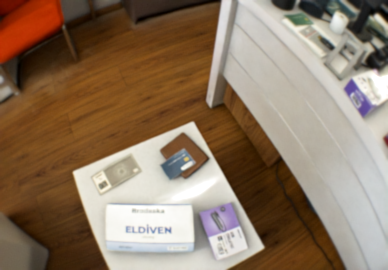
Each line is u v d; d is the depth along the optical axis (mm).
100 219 605
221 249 561
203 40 1568
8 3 964
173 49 1513
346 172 602
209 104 1297
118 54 1478
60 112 1260
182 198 650
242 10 740
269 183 1139
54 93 1320
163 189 658
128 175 666
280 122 837
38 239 919
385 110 470
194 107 1315
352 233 630
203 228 614
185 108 1309
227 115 1303
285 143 858
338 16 547
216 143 1224
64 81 1365
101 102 1302
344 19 546
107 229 534
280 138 877
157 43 1535
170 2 1576
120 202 633
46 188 1051
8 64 1214
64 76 1384
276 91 784
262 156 1138
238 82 990
